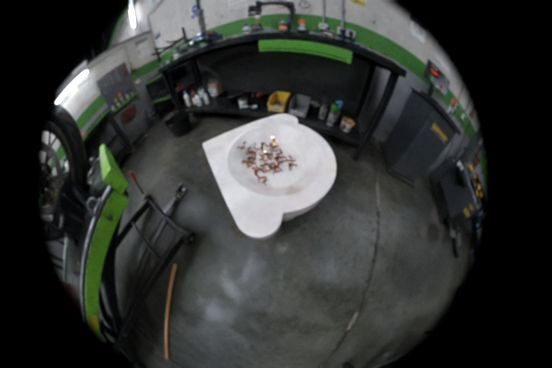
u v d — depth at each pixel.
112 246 0.236
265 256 0.651
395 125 0.805
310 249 0.652
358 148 0.871
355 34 0.384
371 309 0.351
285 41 0.442
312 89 1.151
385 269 0.483
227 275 0.595
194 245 0.687
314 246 0.659
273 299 0.514
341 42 0.314
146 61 0.921
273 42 0.469
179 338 0.290
